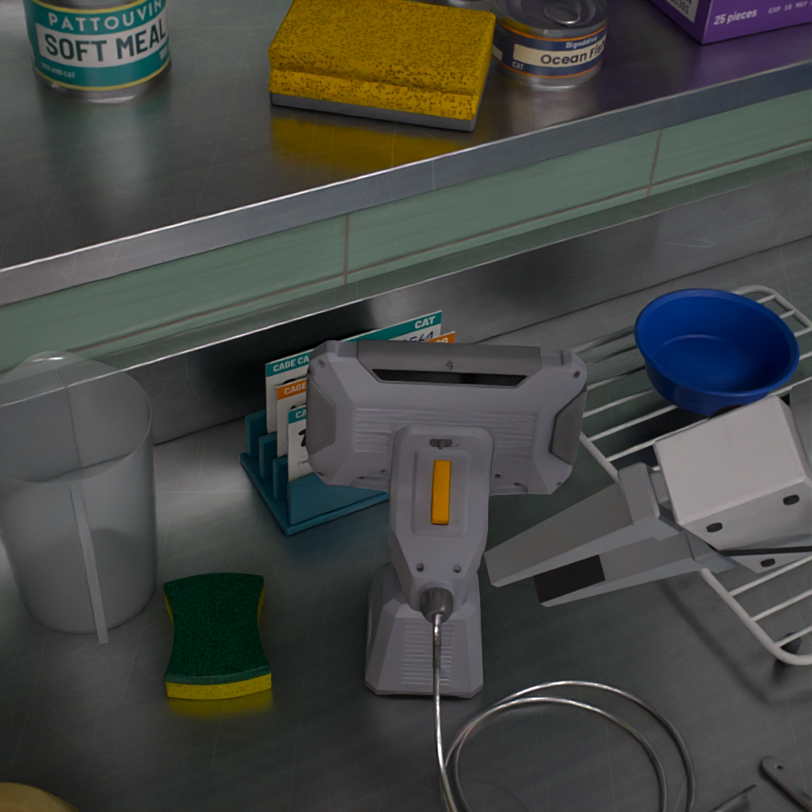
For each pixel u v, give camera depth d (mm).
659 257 1260
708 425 522
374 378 806
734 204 1262
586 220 1202
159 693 937
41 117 719
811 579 1037
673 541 589
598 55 770
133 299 1028
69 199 669
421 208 1109
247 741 913
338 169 698
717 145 1234
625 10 835
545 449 838
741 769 916
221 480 1081
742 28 813
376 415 820
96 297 1010
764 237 1318
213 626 946
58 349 1024
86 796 879
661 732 934
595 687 958
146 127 717
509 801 891
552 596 608
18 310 984
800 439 517
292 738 917
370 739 919
